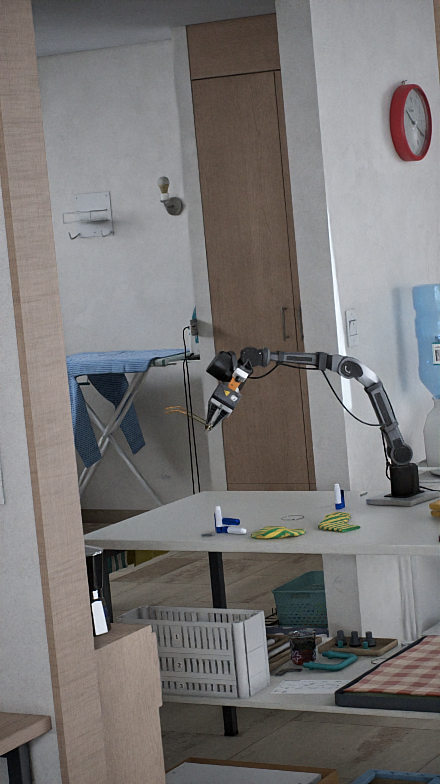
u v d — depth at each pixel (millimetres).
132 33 8778
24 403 3503
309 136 5975
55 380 3567
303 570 8288
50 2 7034
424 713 4856
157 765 3993
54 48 9250
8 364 3514
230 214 8604
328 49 6017
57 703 3562
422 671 5101
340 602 6151
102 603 3940
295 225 6043
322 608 6724
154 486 9720
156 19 8156
